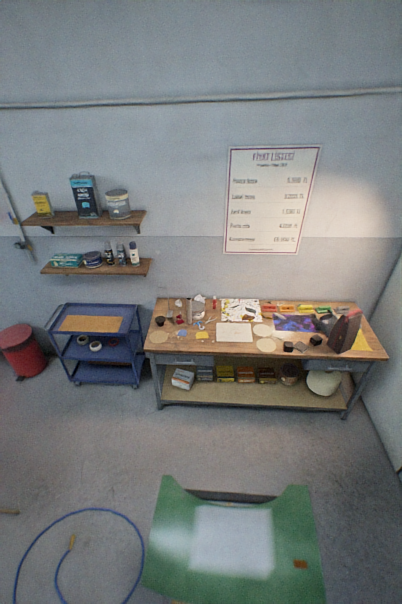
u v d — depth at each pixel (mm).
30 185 2233
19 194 2285
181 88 1781
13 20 1660
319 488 2250
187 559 1364
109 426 2719
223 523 1461
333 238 2291
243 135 1907
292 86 1731
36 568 1942
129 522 2120
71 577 1900
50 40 1697
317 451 2470
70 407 2893
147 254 2524
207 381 2865
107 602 1804
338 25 1561
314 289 2600
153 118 1891
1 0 1614
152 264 2583
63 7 1608
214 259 2499
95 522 2127
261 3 1534
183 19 1595
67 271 2412
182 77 1748
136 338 2996
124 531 2079
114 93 1825
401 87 1665
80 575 1905
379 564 1900
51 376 3209
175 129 1919
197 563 1353
